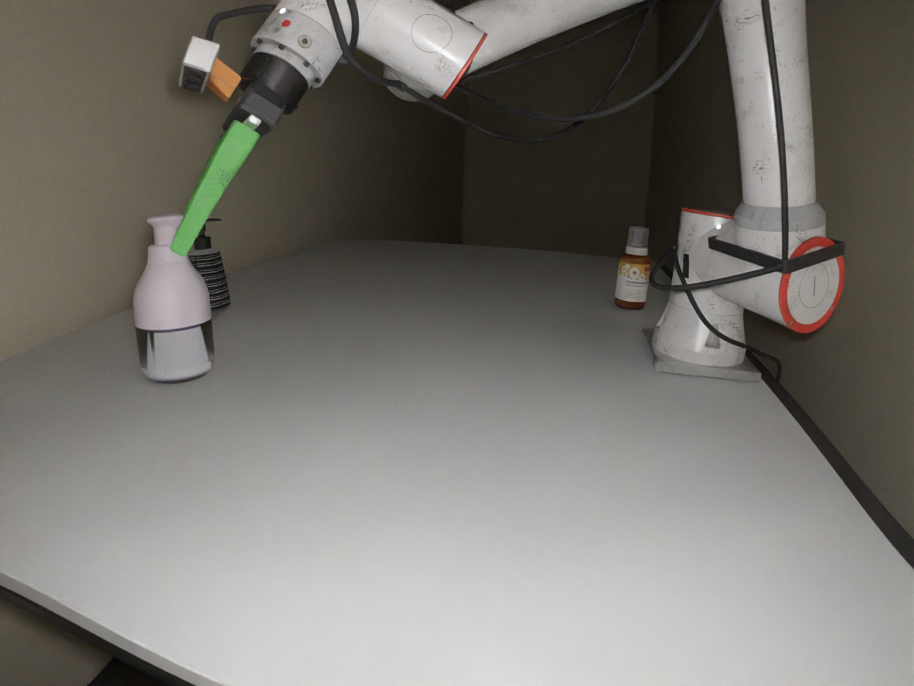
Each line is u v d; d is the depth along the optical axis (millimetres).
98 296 853
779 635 247
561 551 337
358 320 849
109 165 822
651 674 234
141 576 281
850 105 886
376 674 237
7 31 579
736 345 641
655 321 910
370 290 1059
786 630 250
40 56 626
